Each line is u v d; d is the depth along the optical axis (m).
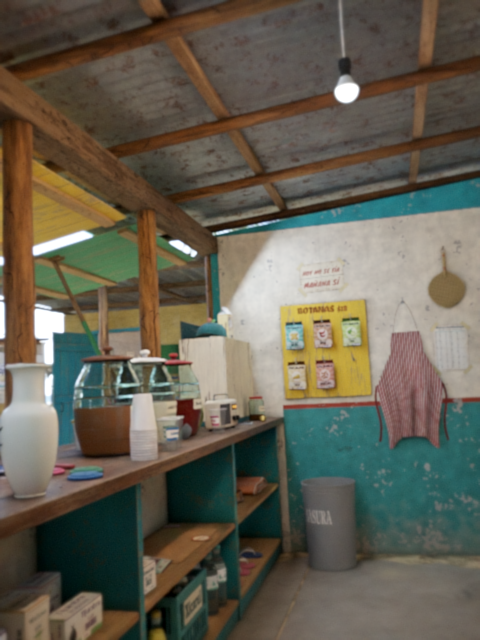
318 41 2.344
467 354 3.840
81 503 1.439
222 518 2.951
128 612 1.823
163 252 3.890
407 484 3.865
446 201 3.962
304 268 4.156
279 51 2.379
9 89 1.978
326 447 4.013
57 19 2.018
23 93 2.056
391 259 4.014
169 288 7.931
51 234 3.182
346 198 4.163
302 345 4.038
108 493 1.575
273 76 2.550
